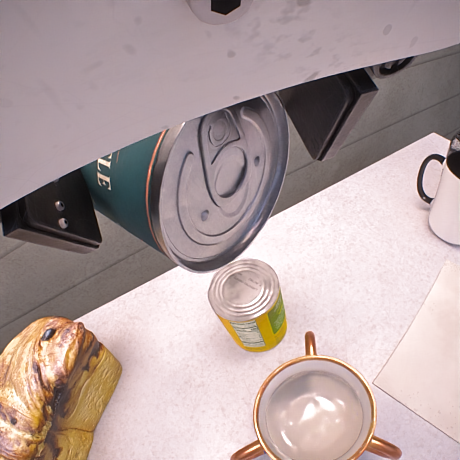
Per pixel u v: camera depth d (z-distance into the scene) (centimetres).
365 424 18.8
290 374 23.8
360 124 61.8
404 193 45.3
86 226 8.3
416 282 34.5
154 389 33.6
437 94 67.0
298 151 59.1
